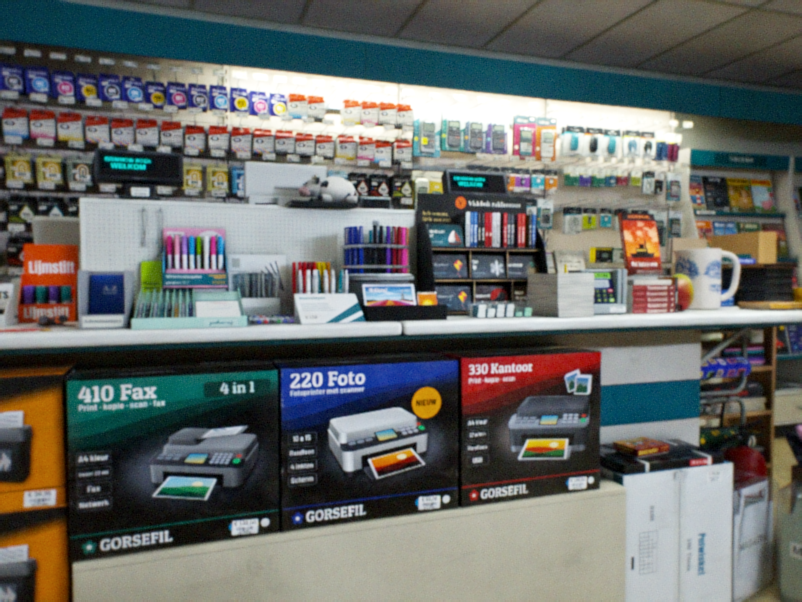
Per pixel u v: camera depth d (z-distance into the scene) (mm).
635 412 2232
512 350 1889
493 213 1987
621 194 4318
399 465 1661
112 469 1428
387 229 1738
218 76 3148
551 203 3906
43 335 1348
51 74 2963
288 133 3332
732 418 2961
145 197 1739
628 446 2032
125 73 3258
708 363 2498
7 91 2838
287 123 3543
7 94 2839
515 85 3543
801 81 4732
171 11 3384
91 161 3059
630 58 4195
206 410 1492
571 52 4062
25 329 1422
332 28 3656
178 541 1484
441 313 1711
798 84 4804
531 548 1794
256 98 3276
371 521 1636
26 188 3133
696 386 2319
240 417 1519
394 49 3298
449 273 1912
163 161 1774
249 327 1495
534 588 1803
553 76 3622
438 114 3630
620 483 1931
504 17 3521
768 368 2747
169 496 1472
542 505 1801
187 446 1480
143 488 1452
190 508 1489
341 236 1920
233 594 1520
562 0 3312
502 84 3516
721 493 2045
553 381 1809
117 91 3041
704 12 3481
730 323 1989
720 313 1997
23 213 2974
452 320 1696
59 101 2908
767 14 3519
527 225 2039
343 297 1687
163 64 3316
